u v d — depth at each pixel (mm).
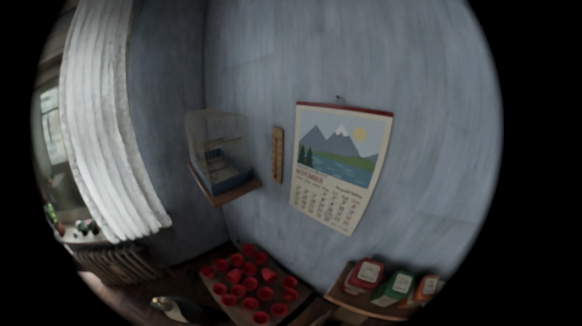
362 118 258
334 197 332
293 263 531
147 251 561
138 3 431
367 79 236
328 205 348
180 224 939
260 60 466
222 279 493
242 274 527
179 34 726
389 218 215
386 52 190
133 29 490
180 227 939
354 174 285
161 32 636
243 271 524
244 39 512
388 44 181
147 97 687
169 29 666
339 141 307
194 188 1018
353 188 289
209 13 760
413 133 178
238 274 508
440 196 116
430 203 135
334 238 343
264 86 474
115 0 216
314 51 313
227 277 497
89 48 234
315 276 420
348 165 296
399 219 193
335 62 281
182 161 926
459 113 86
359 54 235
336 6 233
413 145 179
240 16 506
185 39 767
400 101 192
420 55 135
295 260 514
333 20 253
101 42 287
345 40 249
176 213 913
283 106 427
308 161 385
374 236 240
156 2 521
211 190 477
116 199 418
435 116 135
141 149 701
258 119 531
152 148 757
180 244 934
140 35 541
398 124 202
